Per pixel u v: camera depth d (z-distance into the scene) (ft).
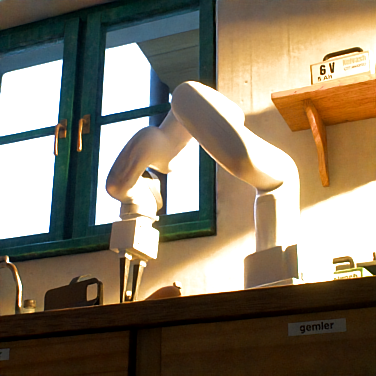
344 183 6.517
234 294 4.338
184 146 5.651
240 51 7.389
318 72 6.527
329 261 4.748
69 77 8.577
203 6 8.232
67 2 8.900
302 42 7.165
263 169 4.769
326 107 6.469
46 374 4.639
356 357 4.000
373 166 6.475
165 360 4.387
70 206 8.051
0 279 7.485
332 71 6.471
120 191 5.591
